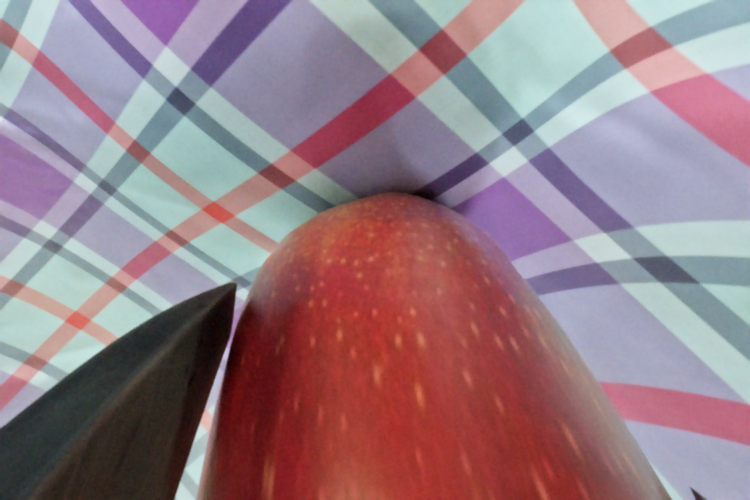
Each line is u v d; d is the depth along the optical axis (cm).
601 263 8.7
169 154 9.7
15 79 9.9
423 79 7.5
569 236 8.6
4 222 12.8
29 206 12.3
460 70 7.3
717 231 7.8
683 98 6.8
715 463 10.0
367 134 8.2
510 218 8.7
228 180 9.6
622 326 9.3
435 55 7.3
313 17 7.4
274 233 10.3
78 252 13.1
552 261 9.1
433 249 5.4
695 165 7.3
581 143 7.5
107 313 14.3
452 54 7.2
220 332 5.8
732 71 6.5
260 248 10.9
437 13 7.0
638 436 10.4
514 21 6.8
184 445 5.1
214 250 11.4
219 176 9.6
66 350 15.5
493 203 8.6
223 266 11.8
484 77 7.3
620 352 9.6
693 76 6.6
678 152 7.2
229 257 11.4
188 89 8.6
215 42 8.0
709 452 10.0
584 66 6.9
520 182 8.2
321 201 9.4
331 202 9.3
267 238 10.5
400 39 7.3
